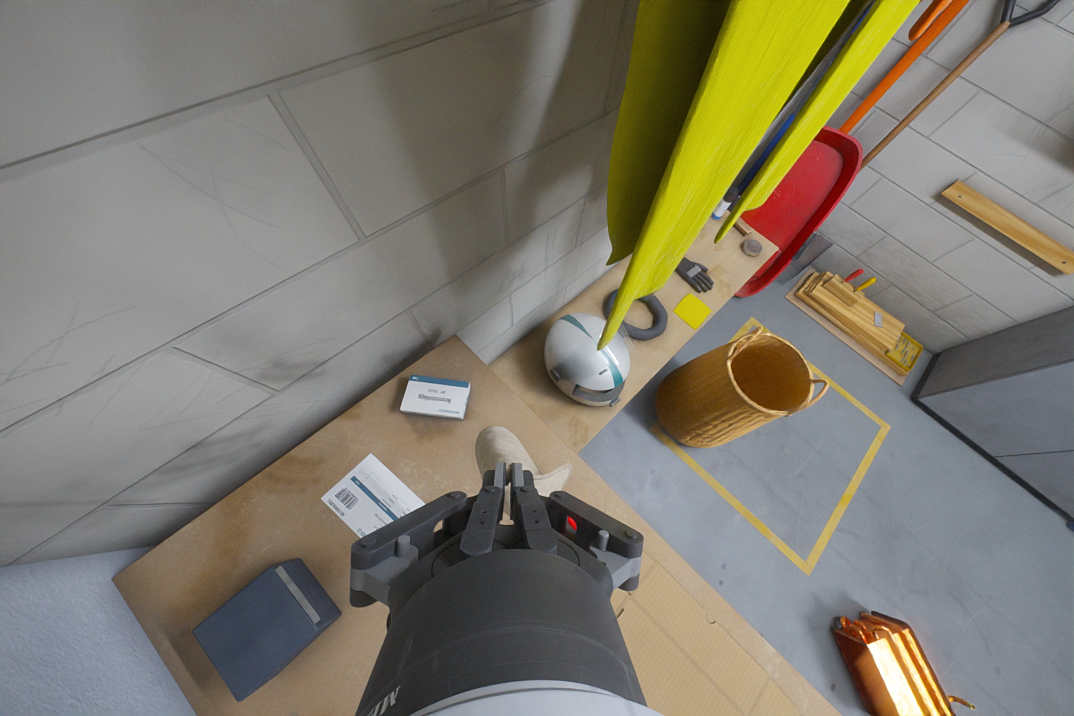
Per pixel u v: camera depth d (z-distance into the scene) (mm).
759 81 291
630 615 608
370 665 540
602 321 1091
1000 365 1607
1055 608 1601
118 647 482
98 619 488
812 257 1919
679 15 226
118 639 489
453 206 562
